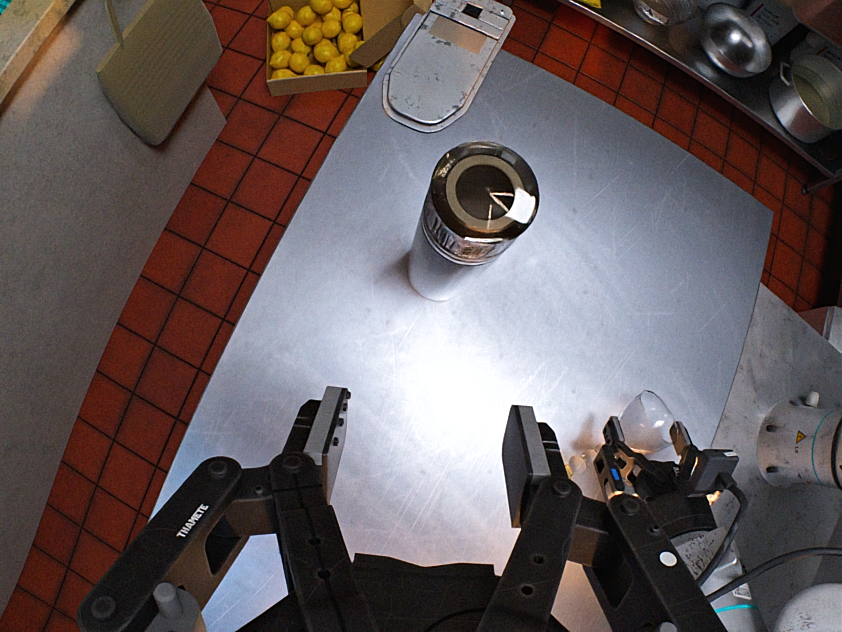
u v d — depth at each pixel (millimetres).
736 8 1400
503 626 82
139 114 960
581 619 547
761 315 767
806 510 732
